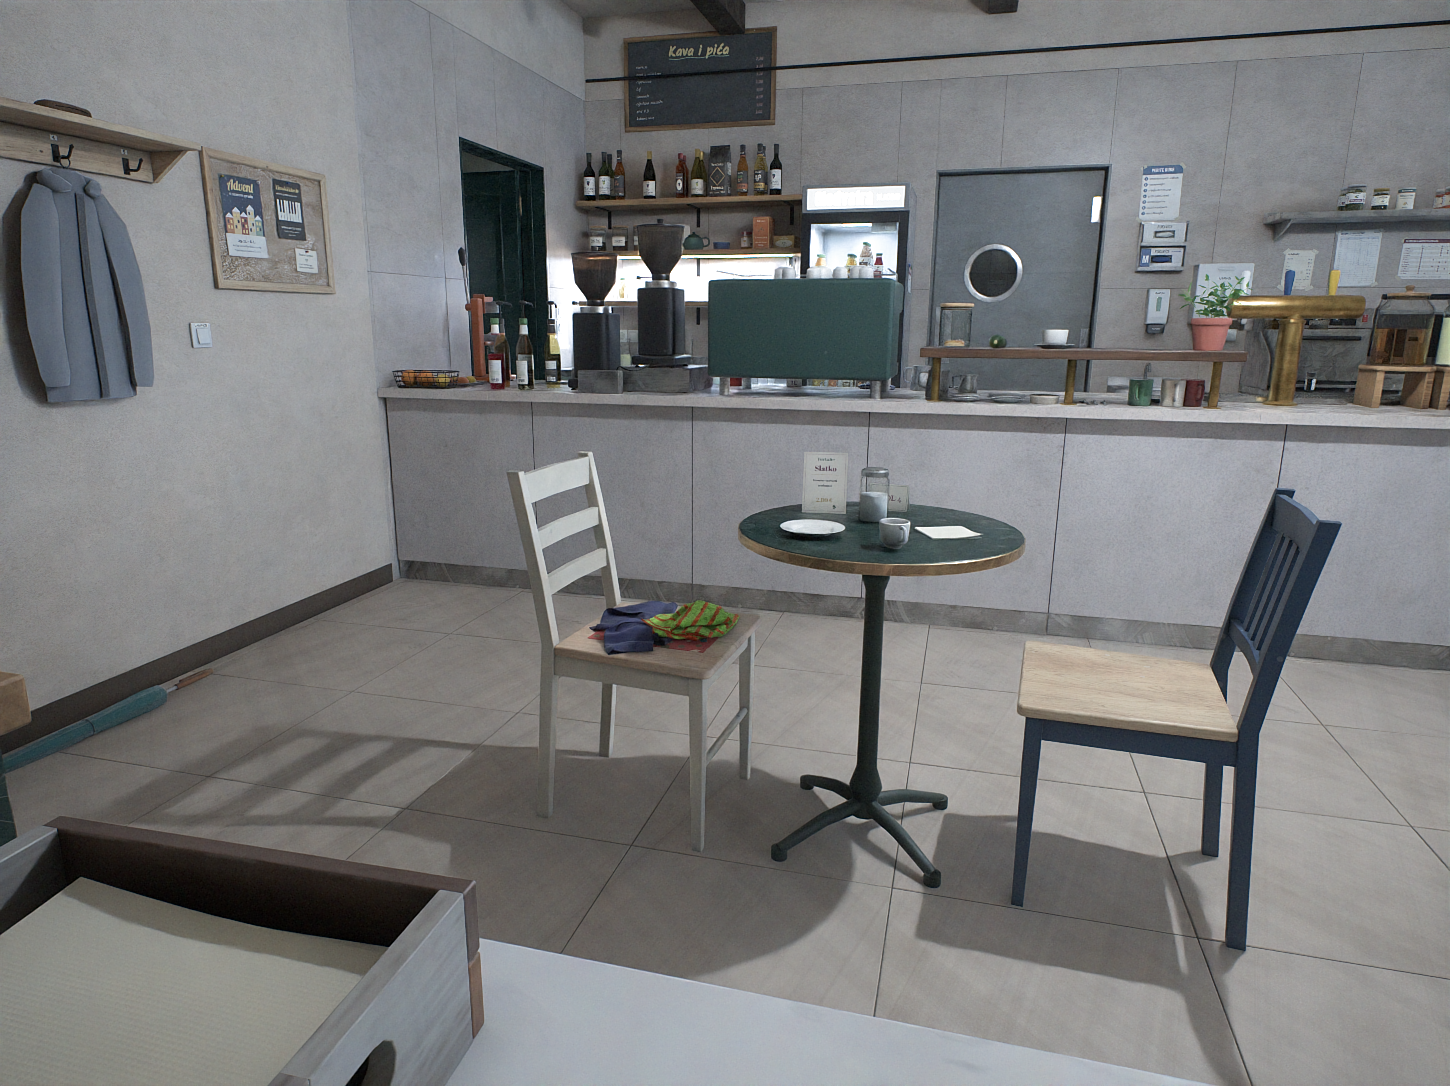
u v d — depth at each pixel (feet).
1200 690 6.198
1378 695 9.925
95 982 1.115
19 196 8.228
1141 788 7.902
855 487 11.986
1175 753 5.743
